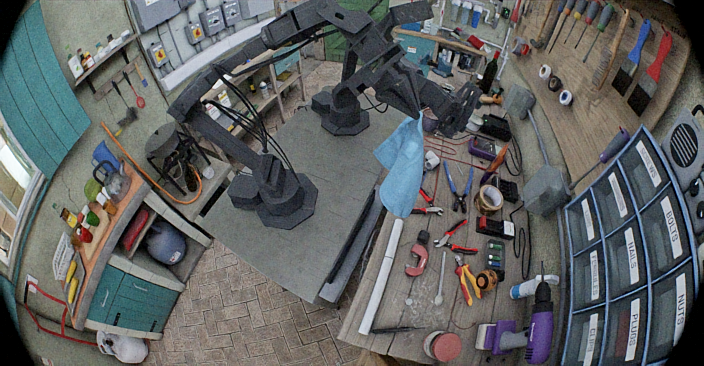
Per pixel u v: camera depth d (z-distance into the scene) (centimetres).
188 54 118.5
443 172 75.0
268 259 54.1
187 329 100.6
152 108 108.1
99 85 59.0
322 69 314.5
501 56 218.8
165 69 105.0
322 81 288.9
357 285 131.6
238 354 96.7
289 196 57.1
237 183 63.1
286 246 56.6
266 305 120.9
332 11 22.6
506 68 113.6
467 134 88.2
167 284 102.4
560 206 45.3
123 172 71.5
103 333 48.1
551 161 55.4
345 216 62.4
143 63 86.2
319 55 330.8
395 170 38.5
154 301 88.7
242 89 195.4
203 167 142.8
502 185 69.3
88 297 36.9
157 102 110.7
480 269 52.8
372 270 54.9
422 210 64.3
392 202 41.3
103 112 68.7
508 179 72.7
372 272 54.6
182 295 116.5
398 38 232.9
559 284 34.0
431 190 70.3
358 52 26.7
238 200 62.3
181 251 123.6
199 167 141.1
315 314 119.2
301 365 97.0
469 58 236.4
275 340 106.5
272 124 231.4
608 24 15.5
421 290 50.8
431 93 38.7
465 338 41.0
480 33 212.9
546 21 50.9
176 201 121.4
